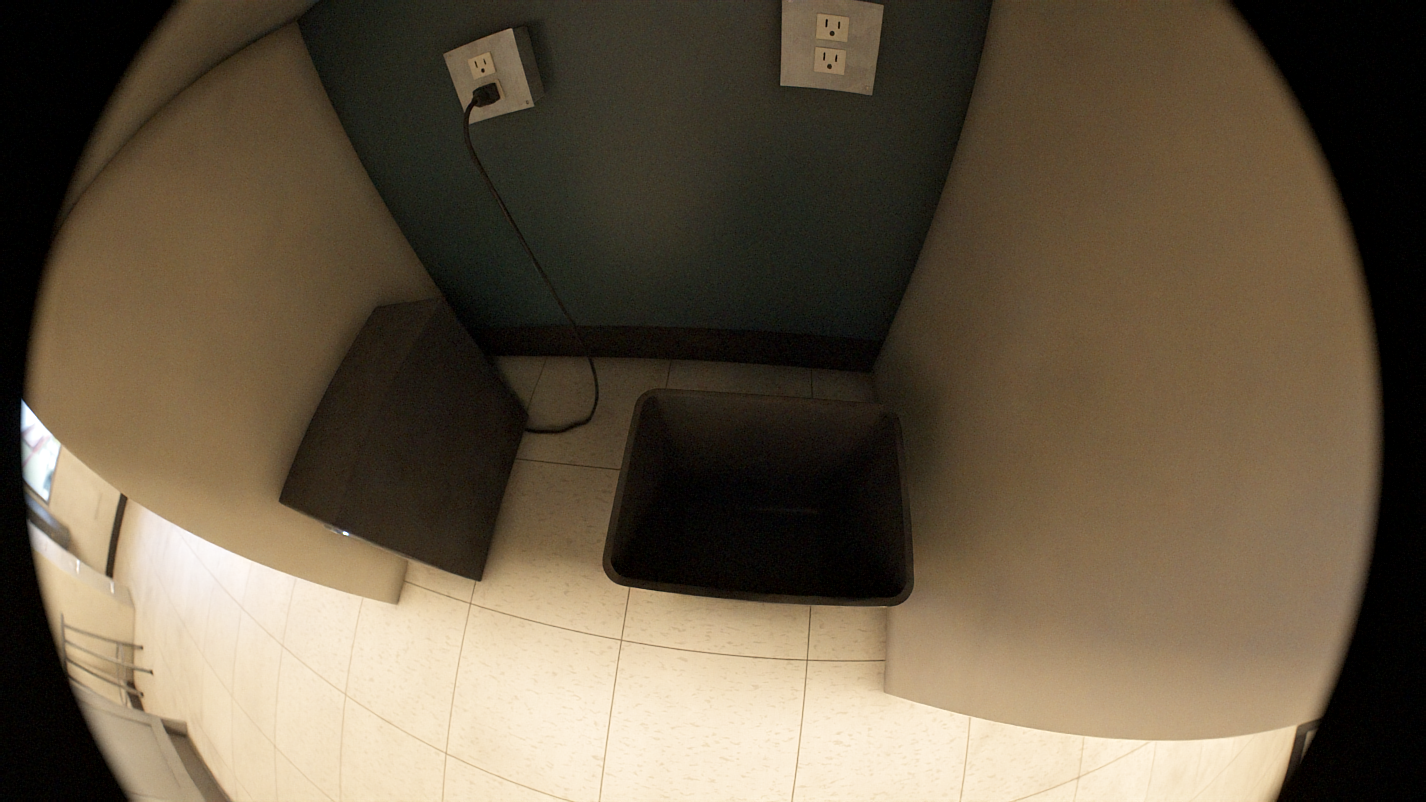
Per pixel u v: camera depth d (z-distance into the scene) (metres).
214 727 0.366
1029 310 0.286
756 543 0.662
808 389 0.811
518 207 0.549
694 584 0.635
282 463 0.389
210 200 0.184
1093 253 0.191
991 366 0.358
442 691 0.550
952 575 0.402
